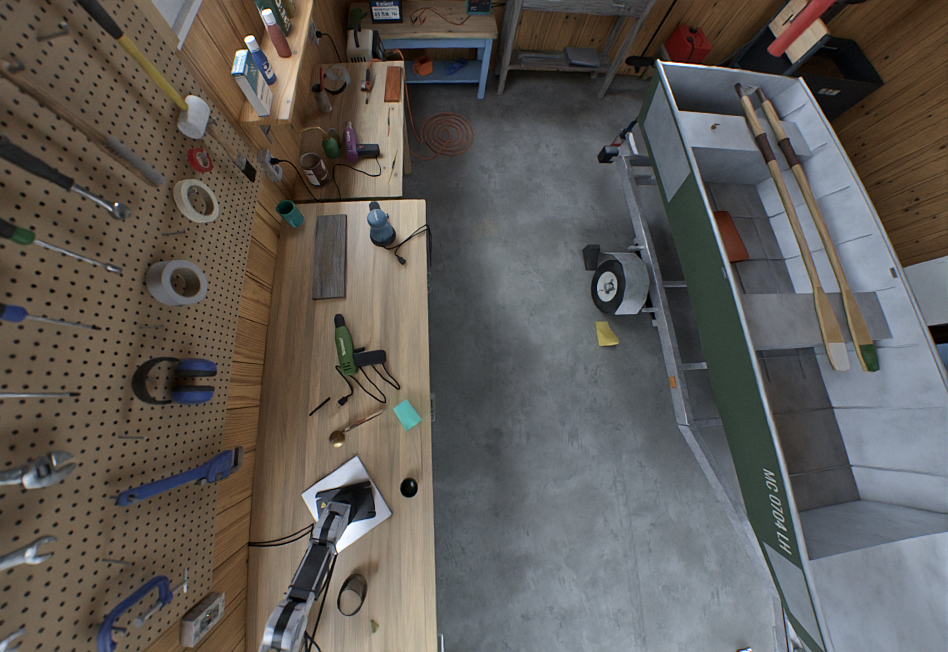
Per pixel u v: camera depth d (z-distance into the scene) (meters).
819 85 1.998
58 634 0.366
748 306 1.211
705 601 1.578
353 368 0.982
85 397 0.449
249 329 0.961
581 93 2.603
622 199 2.298
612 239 2.200
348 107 1.430
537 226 2.217
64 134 0.415
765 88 1.559
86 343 0.455
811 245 1.484
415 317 1.088
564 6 1.883
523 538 1.676
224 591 0.756
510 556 1.650
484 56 2.186
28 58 0.359
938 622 0.810
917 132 1.962
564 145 2.430
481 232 2.195
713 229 1.204
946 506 0.991
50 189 0.401
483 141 2.424
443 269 2.113
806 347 1.460
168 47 0.602
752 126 1.468
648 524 1.696
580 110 2.544
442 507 1.716
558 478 1.765
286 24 0.990
